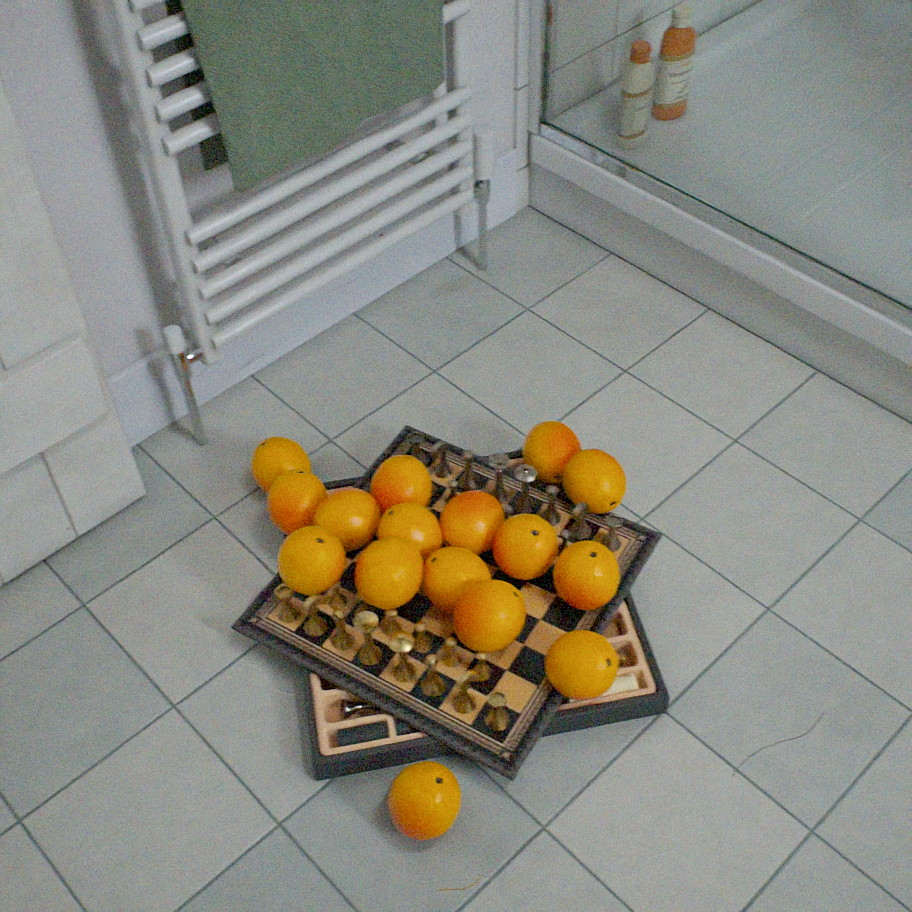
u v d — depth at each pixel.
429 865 1.183
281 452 1.481
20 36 1.184
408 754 1.246
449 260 1.870
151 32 1.179
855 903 1.145
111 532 1.497
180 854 1.198
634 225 1.797
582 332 1.741
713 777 1.241
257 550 1.470
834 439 1.576
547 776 1.247
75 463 1.411
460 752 1.225
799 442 1.574
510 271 1.846
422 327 1.758
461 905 1.154
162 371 1.563
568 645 1.223
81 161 1.313
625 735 1.278
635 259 1.838
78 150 1.303
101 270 1.415
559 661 1.220
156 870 1.187
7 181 1.143
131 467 1.484
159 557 1.467
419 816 1.148
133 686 1.338
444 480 1.481
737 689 1.314
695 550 1.452
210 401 1.660
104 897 1.169
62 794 1.247
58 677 1.349
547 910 1.148
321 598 1.298
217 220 1.377
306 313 1.707
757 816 1.209
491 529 1.355
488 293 1.810
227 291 1.585
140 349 1.529
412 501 1.390
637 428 1.600
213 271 1.547
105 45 1.257
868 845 1.185
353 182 1.503
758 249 1.627
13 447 1.306
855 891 1.153
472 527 1.345
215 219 1.376
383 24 1.365
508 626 1.237
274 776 1.255
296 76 1.317
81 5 1.212
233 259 1.465
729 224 1.642
